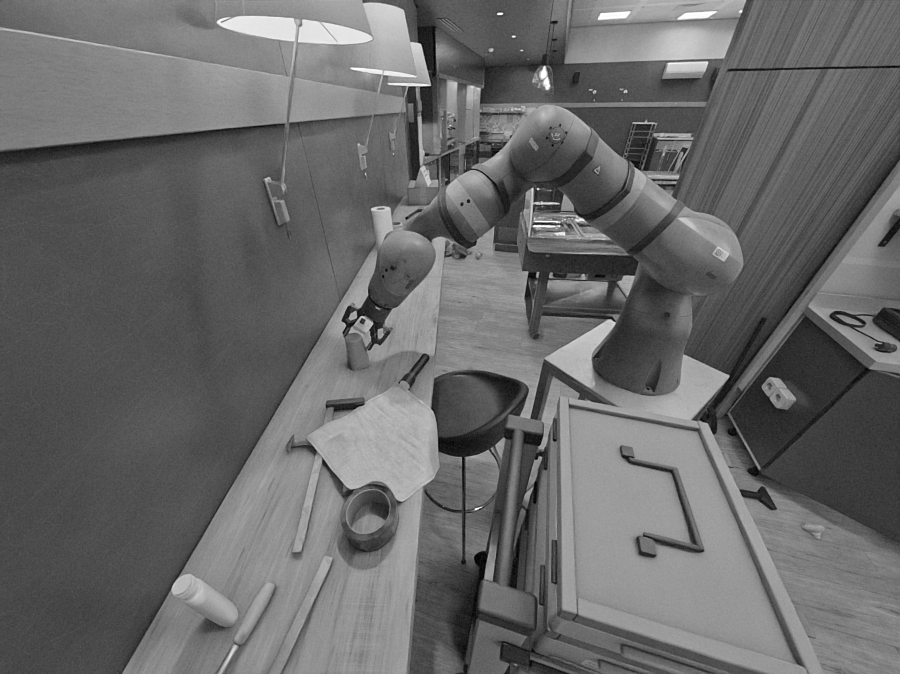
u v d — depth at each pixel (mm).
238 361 675
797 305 1589
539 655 576
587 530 504
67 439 374
